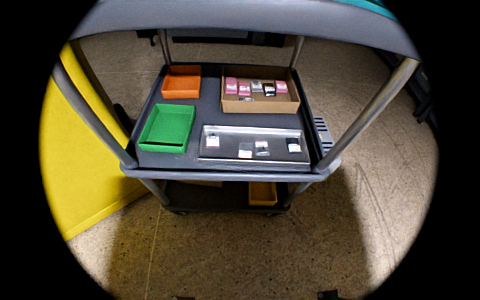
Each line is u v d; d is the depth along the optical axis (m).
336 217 0.877
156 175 0.419
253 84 0.645
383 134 1.239
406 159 1.118
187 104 0.584
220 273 0.713
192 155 0.473
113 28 0.145
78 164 0.519
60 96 0.363
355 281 0.699
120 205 0.807
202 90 0.629
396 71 0.210
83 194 0.609
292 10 0.139
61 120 0.400
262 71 0.671
